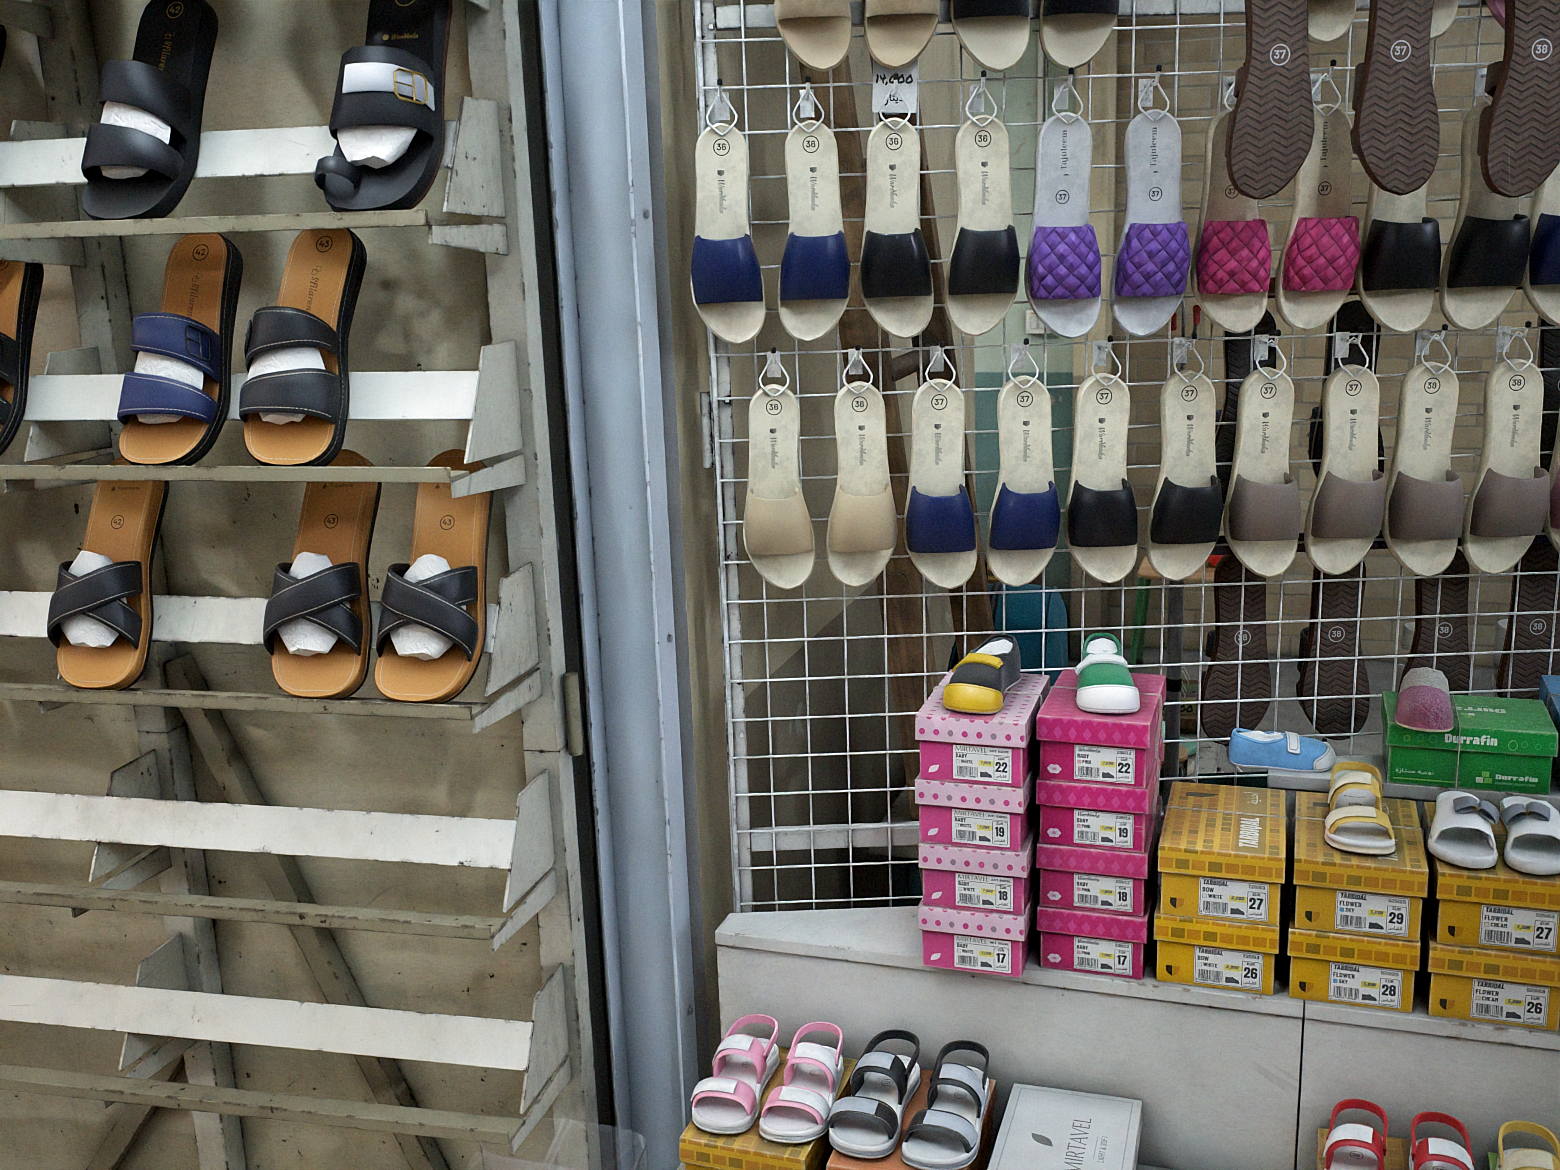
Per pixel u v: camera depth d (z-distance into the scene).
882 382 1.912
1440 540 1.814
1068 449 6.018
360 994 1.989
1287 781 1.814
